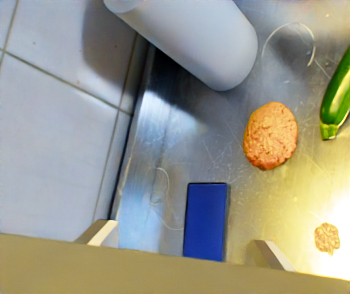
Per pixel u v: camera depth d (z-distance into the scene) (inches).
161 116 25.02
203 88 24.27
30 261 2.03
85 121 21.66
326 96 17.79
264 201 20.00
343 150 18.06
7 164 18.25
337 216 17.59
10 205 18.59
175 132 24.94
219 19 18.85
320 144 18.81
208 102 23.77
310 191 18.61
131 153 23.21
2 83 17.65
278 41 21.58
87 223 22.55
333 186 17.99
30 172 19.25
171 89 25.55
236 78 22.11
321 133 18.49
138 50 24.41
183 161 23.99
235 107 22.43
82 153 21.72
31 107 18.93
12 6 17.64
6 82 17.79
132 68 24.15
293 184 19.22
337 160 18.14
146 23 16.94
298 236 18.50
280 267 3.73
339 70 17.44
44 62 19.24
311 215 18.34
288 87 20.57
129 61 23.88
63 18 19.84
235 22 20.07
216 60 20.25
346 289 2.14
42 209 20.03
